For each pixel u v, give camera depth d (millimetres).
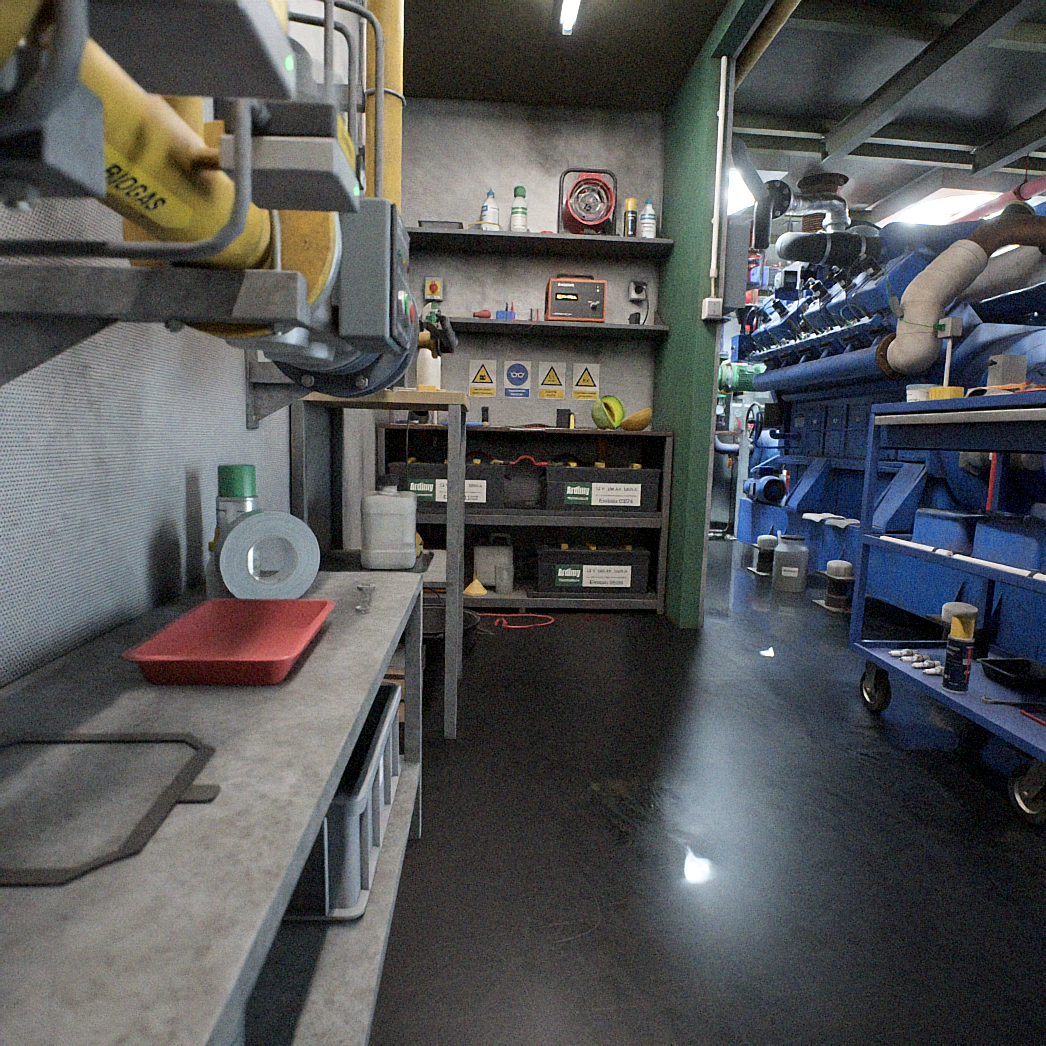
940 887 1148
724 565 4223
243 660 632
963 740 1746
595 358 3237
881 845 1273
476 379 3218
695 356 2618
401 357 1003
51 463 701
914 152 3878
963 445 1546
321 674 694
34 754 501
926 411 1697
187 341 1020
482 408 3175
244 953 316
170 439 973
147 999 286
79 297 547
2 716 564
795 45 2932
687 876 1172
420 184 3087
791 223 5324
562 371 3236
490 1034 843
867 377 3240
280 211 572
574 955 982
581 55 2659
